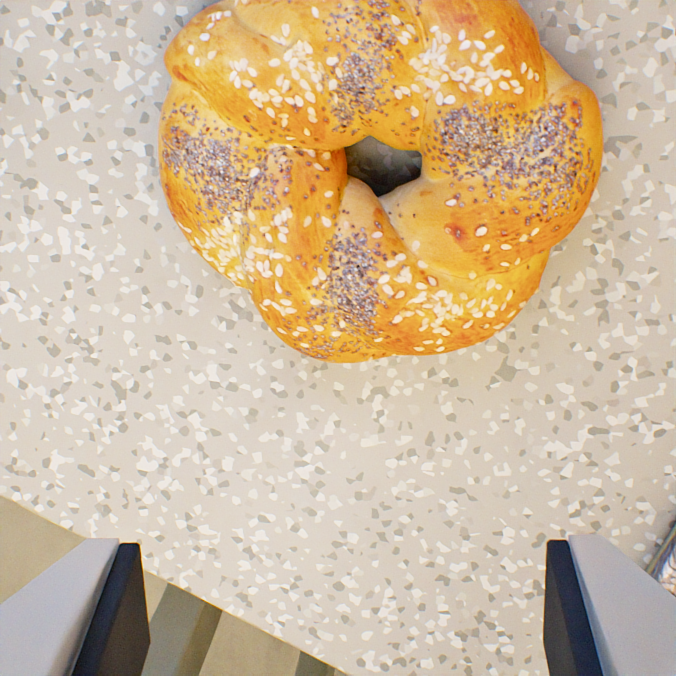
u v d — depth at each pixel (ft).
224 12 0.795
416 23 0.774
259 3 0.793
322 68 0.777
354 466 0.966
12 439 0.994
